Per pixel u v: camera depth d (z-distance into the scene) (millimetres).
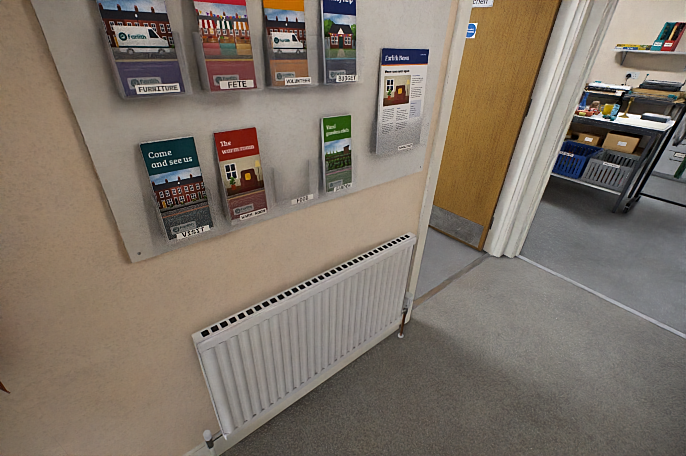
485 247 2424
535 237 2633
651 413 1396
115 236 674
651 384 1517
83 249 646
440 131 1230
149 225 697
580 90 1800
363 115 954
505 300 1977
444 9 982
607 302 1993
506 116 1970
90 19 508
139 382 863
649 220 2962
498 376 1526
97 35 520
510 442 1276
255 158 774
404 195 1285
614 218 2972
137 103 592
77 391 763
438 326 1779
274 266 998
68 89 525
